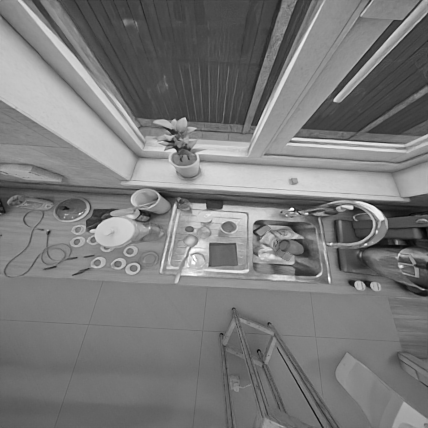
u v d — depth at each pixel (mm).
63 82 266
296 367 829
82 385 1078
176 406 1053
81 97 300
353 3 161
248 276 565
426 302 1332
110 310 1244
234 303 1287
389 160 477
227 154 492
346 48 205
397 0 156
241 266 583
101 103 312
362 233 570
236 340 1196
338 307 1299
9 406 1030
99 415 1027
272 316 1261
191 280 557
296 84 249
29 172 412
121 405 1047
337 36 188
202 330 1213
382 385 926
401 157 457
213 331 1213
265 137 389
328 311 1286
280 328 1233
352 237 597
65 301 1258
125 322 1218
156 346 1169
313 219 654
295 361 872
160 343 1176
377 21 178
